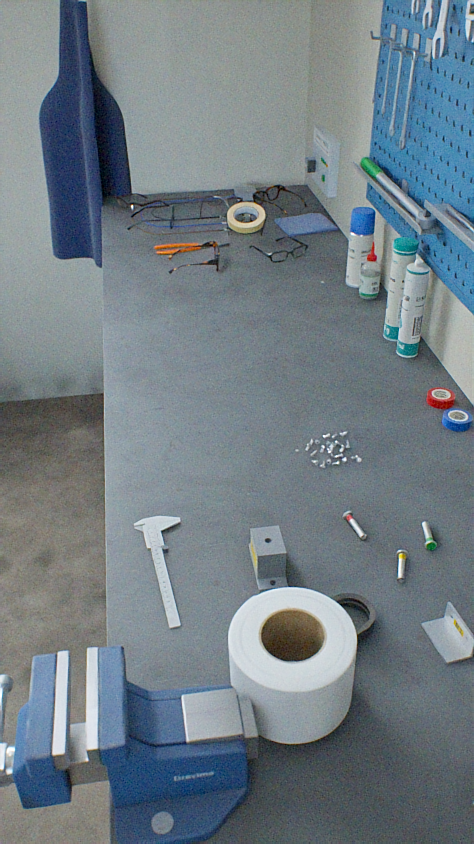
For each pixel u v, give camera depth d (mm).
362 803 854
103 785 1752
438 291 1645
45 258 2800
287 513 1262
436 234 1576
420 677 991
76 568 2329
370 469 1356
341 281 2032
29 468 2748
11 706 1929
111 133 2545
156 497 1300
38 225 2727
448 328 1611
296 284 2020
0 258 2775
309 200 2589
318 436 1442
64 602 2215
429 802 854
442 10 1345
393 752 904
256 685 849
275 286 2011
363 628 1034
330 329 1804
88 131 2420
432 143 1551
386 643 1037
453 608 1042
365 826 832
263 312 1884
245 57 2511
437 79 1497
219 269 2110
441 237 1552
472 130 1370
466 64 1368
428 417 1490
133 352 1724
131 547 1200
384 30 1760
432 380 1605
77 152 2553
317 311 1884
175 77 2514
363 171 1844
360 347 1729
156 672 1004
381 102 1827
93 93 2466
